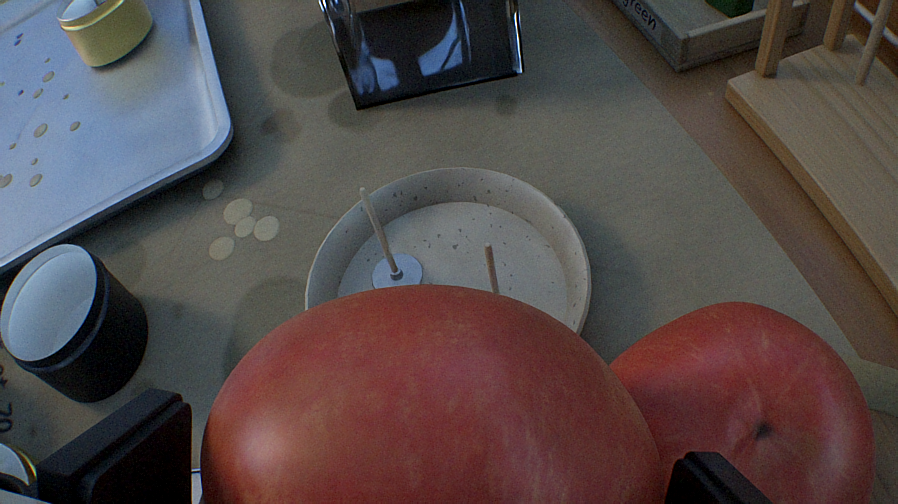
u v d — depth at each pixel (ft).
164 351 0.817
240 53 1.136
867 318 0.682
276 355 0.307
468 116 0.954
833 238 0.749
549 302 0.757
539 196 0.792
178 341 0.823
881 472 0.580
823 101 0.823
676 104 0.909
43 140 1.118
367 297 0.332
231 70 1.113
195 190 0.965
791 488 0.390
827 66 0.859
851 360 0.657
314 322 0.319
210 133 1.022
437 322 0.300
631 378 0.479
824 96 0.828
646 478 0.300
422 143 0.939
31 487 0.237
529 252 0.798
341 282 0.815
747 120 0.863
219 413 0.307
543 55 1.003
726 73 0.930
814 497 0.386
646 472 0.302
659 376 0.463
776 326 0.472
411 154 0.931
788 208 0.785
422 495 0.245
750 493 0.273
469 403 0.265
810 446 0.403
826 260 0.735
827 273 0.725
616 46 0.993
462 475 0.249
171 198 0.966
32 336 0.799
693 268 0.763
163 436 0.296
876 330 0.671
